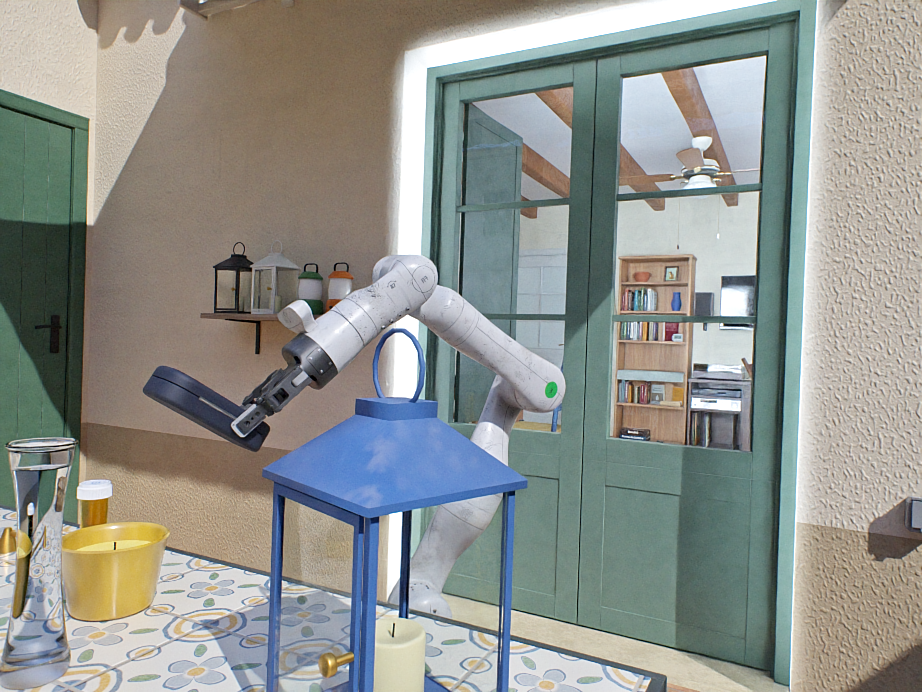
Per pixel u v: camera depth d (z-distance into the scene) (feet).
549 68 8.042
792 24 6.814
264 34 9.317
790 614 6.648
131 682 1.810
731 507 7.055
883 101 5.870
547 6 7.347
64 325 10.731
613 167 7.665
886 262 5.848
